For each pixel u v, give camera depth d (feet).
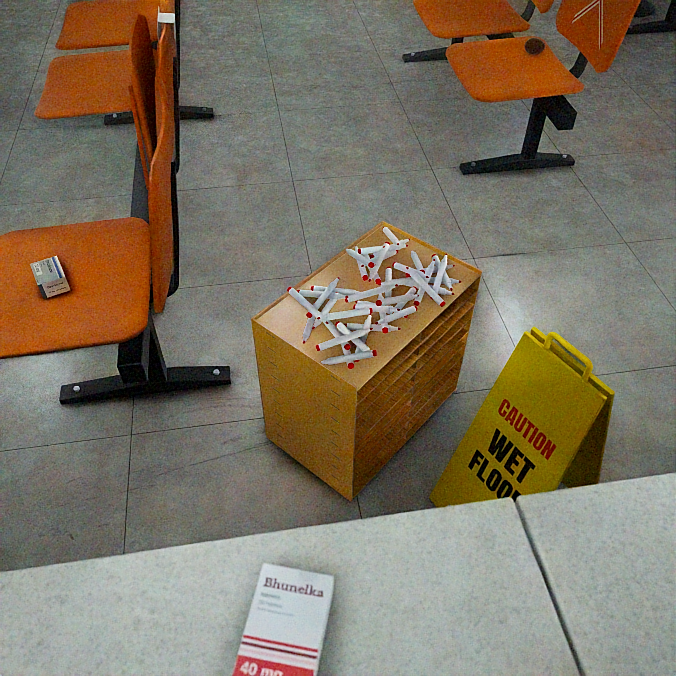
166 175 4.388
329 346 4.685
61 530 5.457
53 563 5.263
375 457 5.724
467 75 8.081
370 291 5.064
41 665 1.690
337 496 5.697
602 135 9.901
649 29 12.447
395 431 5.714
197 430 6.156
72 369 6.653
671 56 11.811
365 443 5.231
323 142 9.688
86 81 7.847
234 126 9.980
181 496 5.683
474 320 7.185
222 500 5.660
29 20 12.640
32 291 5.338
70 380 6.554
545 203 8.691
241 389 6.497
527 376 4.477
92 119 10.084
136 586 1.833
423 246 5.625
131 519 5.531
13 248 5.687
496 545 1.926
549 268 7.793
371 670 1.690
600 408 4.081
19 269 5.521
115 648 1.721
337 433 5.087
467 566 1.882
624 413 6.339
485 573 1.868
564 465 4.399
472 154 9.501
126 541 5.396
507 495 4.897
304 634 1.671
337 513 5.587
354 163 9.309
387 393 5.158
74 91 7.677
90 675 1.675
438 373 5.953
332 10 13.119
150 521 5.520
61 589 1.825
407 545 1.924
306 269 7.739
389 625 1.767
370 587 1.837
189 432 6.139
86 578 1.847
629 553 1.913
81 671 1.682
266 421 5.894
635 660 1.712
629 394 6.499
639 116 10.308
